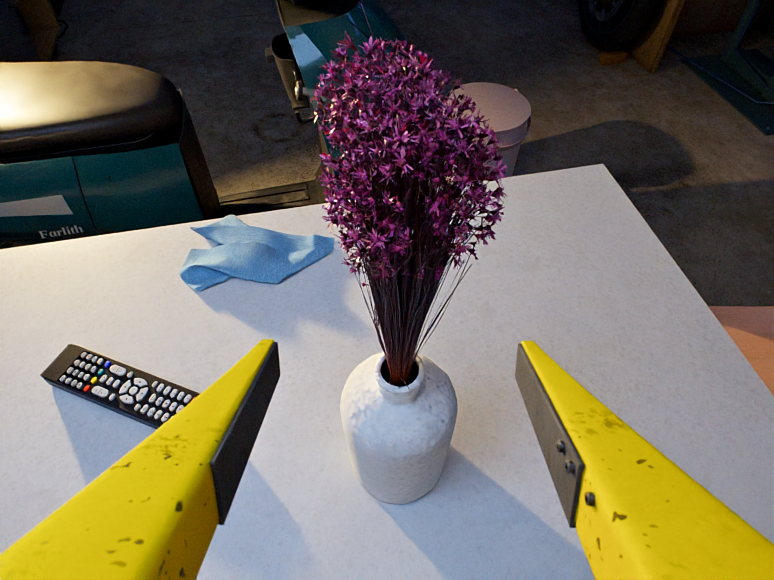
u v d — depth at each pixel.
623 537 0.087
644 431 0.568
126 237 0.747
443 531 0.504
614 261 0.721
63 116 1.102
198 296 0.681
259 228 0.742
